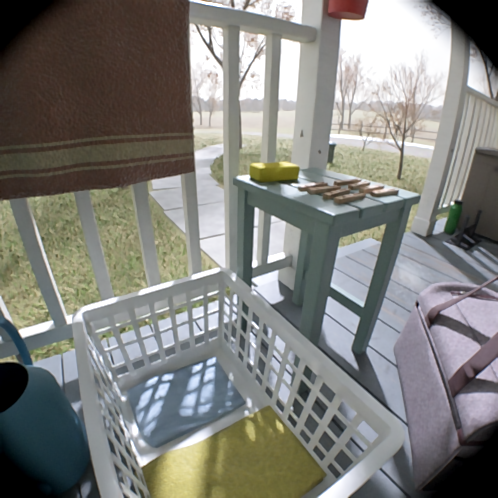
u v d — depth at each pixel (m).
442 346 0.543
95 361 0.528
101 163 0.545
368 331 0.764
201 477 0.479
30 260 0.592
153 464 0.491
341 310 1.000
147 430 0.584
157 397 0.659
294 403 0.671
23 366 0.456
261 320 0.618
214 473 0.491
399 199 0.546
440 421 0.465
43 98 0.449
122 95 0.525
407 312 0.985
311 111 0.820
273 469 0.499
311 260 0.533
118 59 0.489
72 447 0.468
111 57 0.480
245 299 0.670
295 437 0.562
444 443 0.427
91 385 0.420
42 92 0.445
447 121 1.350
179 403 0.649
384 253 0.662
